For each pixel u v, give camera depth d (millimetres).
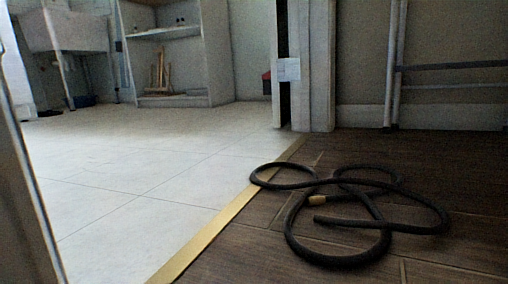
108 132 1343
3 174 129
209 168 739
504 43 850
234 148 914
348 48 1040
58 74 2807
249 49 2170
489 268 329
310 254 358
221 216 483
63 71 2352
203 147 953
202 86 2421
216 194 578
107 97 3002
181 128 1318
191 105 2096
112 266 377
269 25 1026
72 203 582
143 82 2345
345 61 1057
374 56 1010
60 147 1098
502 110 889
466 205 470
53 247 160
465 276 319
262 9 2039
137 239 437
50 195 632
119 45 2543
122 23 2126
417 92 985
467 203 476
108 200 585
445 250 364
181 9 2295
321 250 381
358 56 1033
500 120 897
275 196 551
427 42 932
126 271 366
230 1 2126
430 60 942
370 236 404
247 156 820
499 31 848
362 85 1055
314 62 992
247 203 528
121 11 2112
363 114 1071
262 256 377
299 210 491
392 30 878
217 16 2002
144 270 365
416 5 916
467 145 783
